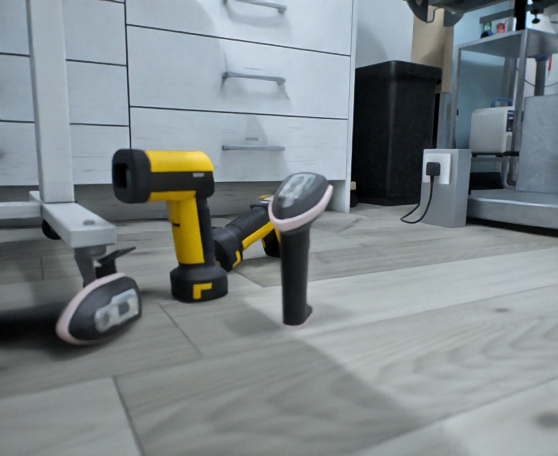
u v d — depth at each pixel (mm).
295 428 333
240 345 476
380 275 763
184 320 545
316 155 1485
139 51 1181
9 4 1035
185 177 570
